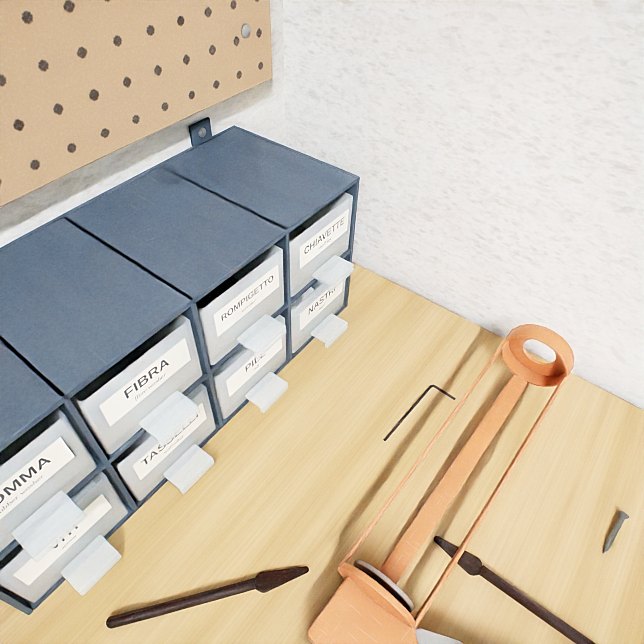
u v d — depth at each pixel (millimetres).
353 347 454
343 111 443
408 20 359
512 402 395
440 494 351
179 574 319
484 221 422
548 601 314
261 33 382
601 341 419
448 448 388
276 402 412
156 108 338
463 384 430
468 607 311
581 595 317
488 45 336
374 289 507
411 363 444
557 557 333
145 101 329
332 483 366
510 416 409
